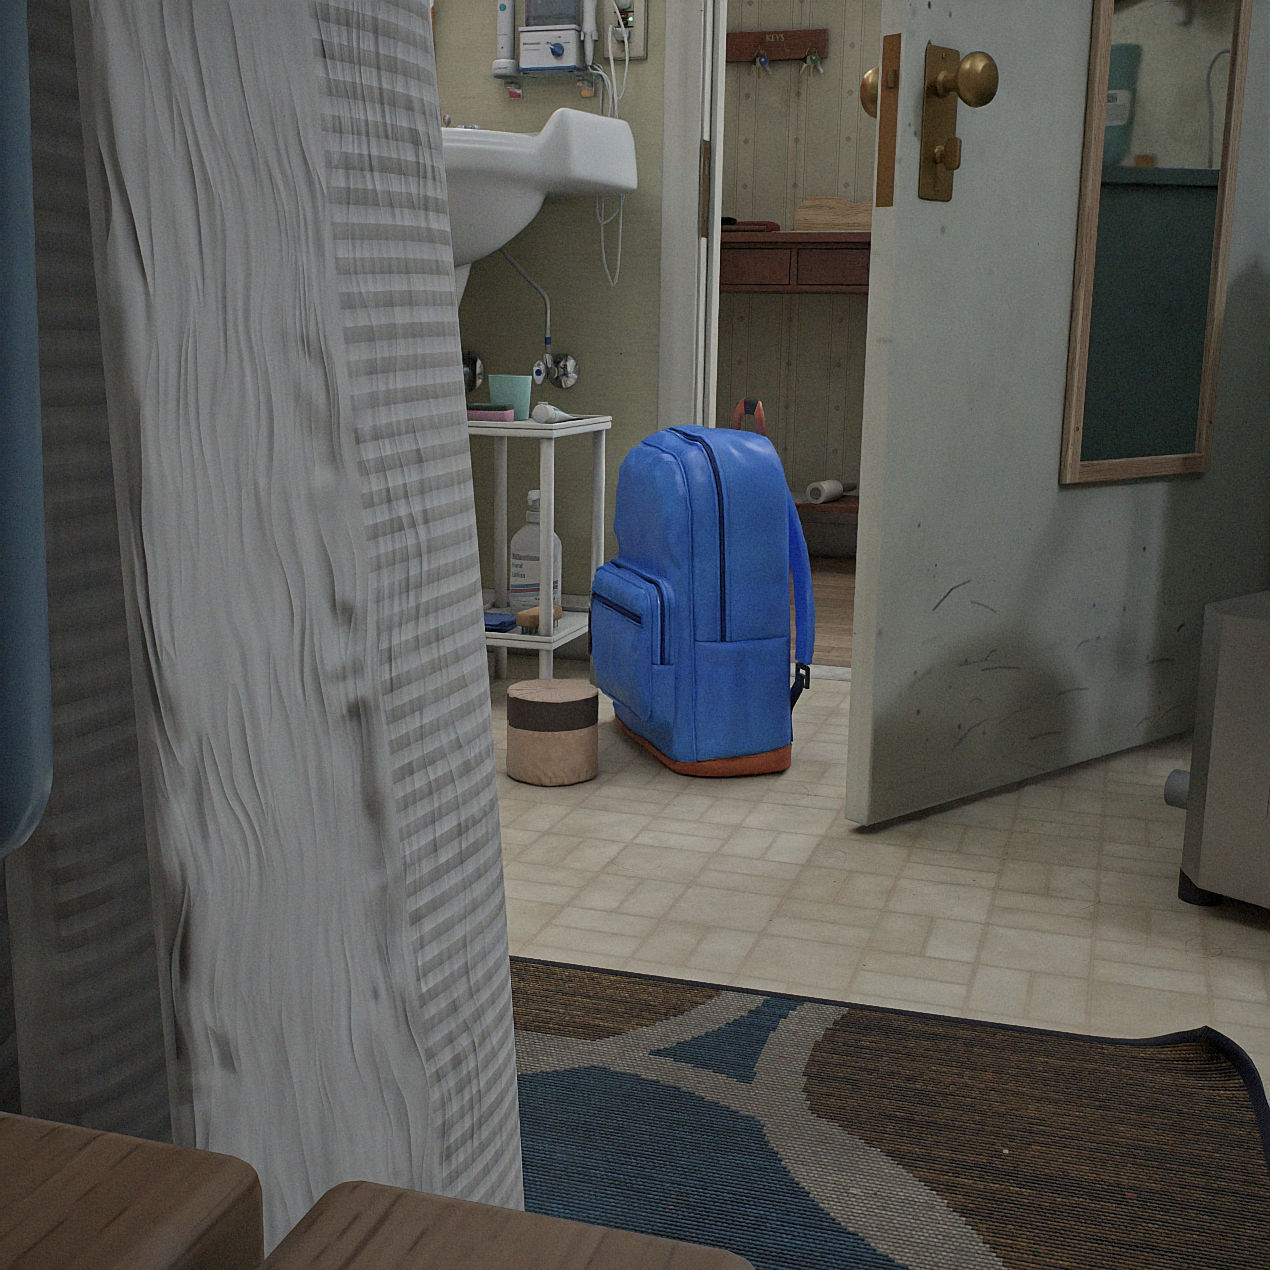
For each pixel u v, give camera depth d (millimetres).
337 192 342
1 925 369
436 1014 401
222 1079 318
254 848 322
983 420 1763
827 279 3516
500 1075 437
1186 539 2106
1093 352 1876
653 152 2465
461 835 410
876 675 1710
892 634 1717
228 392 304
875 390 1658
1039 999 1324
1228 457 2145
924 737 1786
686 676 1943
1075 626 1959
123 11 267
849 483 3760
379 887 375
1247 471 2187
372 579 364
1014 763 1917
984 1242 949
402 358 370
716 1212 976
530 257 2562
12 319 140
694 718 1943
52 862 321
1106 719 2044
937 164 1635
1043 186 1767
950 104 1633
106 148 264
